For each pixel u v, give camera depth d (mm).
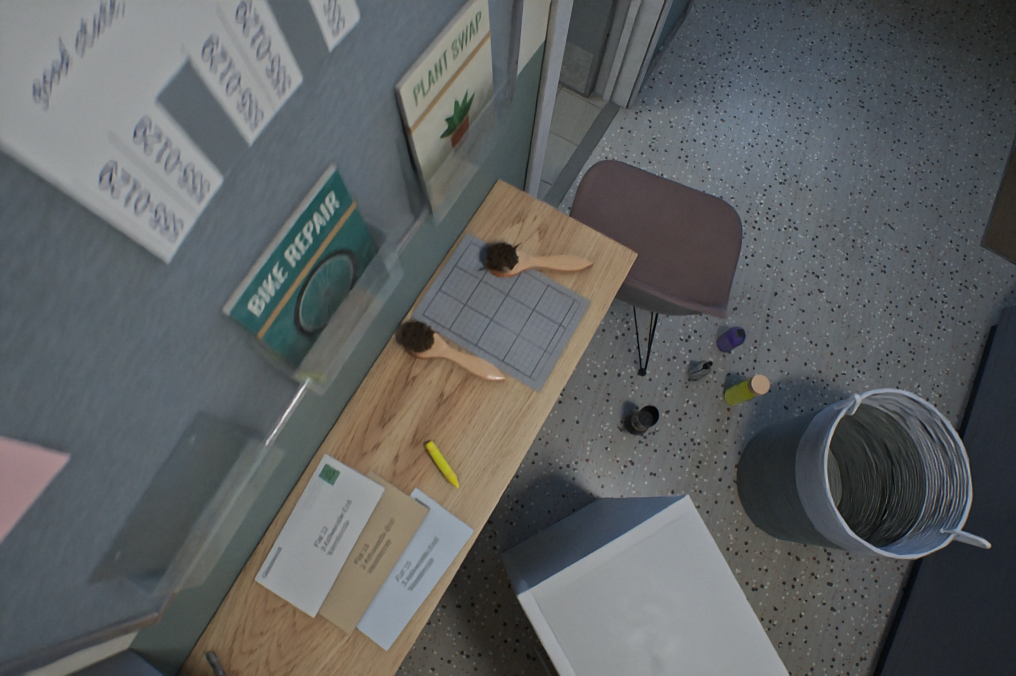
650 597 916
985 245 1965
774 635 1598
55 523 348
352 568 803
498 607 1610
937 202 2012
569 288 930
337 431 861
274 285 450
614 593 917
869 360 1834
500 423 870
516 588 972
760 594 1630
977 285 1923
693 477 1721
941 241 1967
